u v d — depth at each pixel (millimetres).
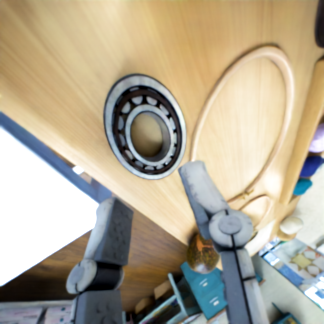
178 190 170
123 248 54
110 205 57
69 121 88
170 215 193
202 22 87
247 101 136
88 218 187
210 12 86
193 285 1853
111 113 80
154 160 114
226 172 190
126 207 67
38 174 132
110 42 76
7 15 59
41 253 187
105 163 113
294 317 1425
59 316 968
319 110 168
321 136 199
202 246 216
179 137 109
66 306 1044
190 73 101
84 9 66
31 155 122
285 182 296
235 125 148
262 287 1855
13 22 60
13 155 117
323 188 357
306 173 255
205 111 116
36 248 179
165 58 90
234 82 119
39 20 63
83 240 989
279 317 1608
